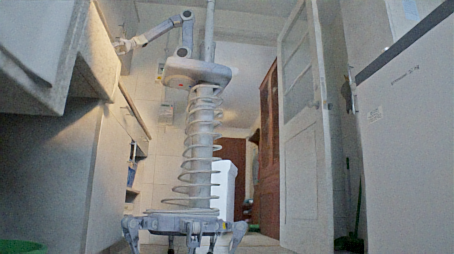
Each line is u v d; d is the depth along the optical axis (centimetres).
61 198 93.2
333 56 289.8
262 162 366.5
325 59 287.2
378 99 102.1
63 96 66.1
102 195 116.5
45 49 53.1
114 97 110.7
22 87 49.3
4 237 86.8
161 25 180.4
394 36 136.6
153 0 274.5
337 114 271.1
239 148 709.4
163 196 228.9
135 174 218.8
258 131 536.3
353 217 231.9
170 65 153.1
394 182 89.8
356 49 172.4
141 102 248.5
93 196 105.2
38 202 91.6
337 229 239.6
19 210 89.9
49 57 54.1
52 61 55.0
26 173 93.7
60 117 100.9
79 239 90.3
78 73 85.3
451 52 69.3
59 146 98.0
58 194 93.4
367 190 105.0
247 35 282.4
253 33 282.4
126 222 121.2
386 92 97.4
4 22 41.2
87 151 99.0
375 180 100.6
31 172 94.0
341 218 242.8
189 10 182.3
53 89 60.7
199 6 283.2
